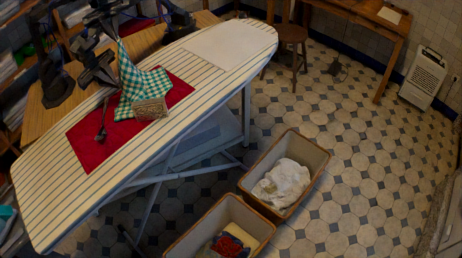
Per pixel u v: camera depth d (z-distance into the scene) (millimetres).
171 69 842
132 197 1428
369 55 2222
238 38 959
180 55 896
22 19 1184
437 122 1760
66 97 896
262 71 2063
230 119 1647
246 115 1427
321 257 1161
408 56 1884
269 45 926
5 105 1231
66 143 633
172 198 1435
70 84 951
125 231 1254
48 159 591
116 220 1314
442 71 1451
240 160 1613
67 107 866
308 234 1264
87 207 505
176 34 1067
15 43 1222
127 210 1366
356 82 2107
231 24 1038
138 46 1126
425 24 1565
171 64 861
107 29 600
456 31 1336
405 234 1164
